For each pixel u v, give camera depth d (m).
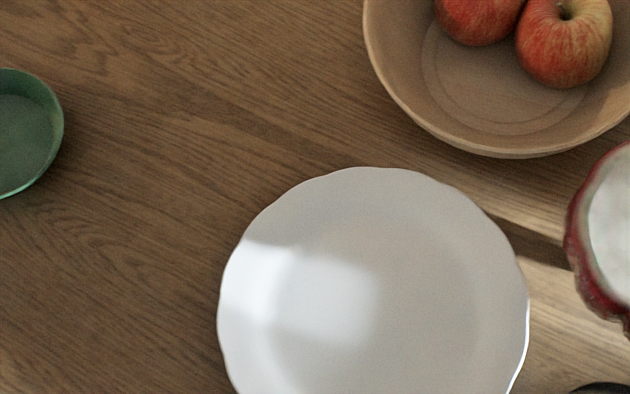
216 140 0.855
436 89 0.846
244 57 0.883
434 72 0.853
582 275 0.701
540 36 0.787
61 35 0.905
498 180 0.824
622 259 0.693
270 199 0.832
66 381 0.787
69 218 0.838
